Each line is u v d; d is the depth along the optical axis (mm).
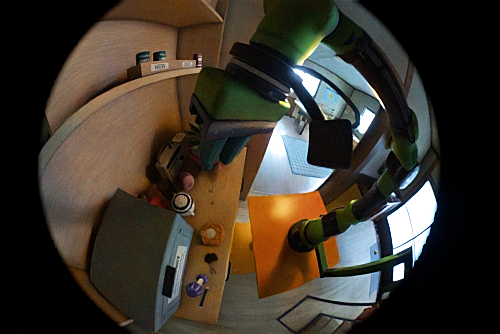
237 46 52
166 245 178
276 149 2387
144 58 109
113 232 140
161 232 195
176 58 377
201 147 143
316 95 3243
